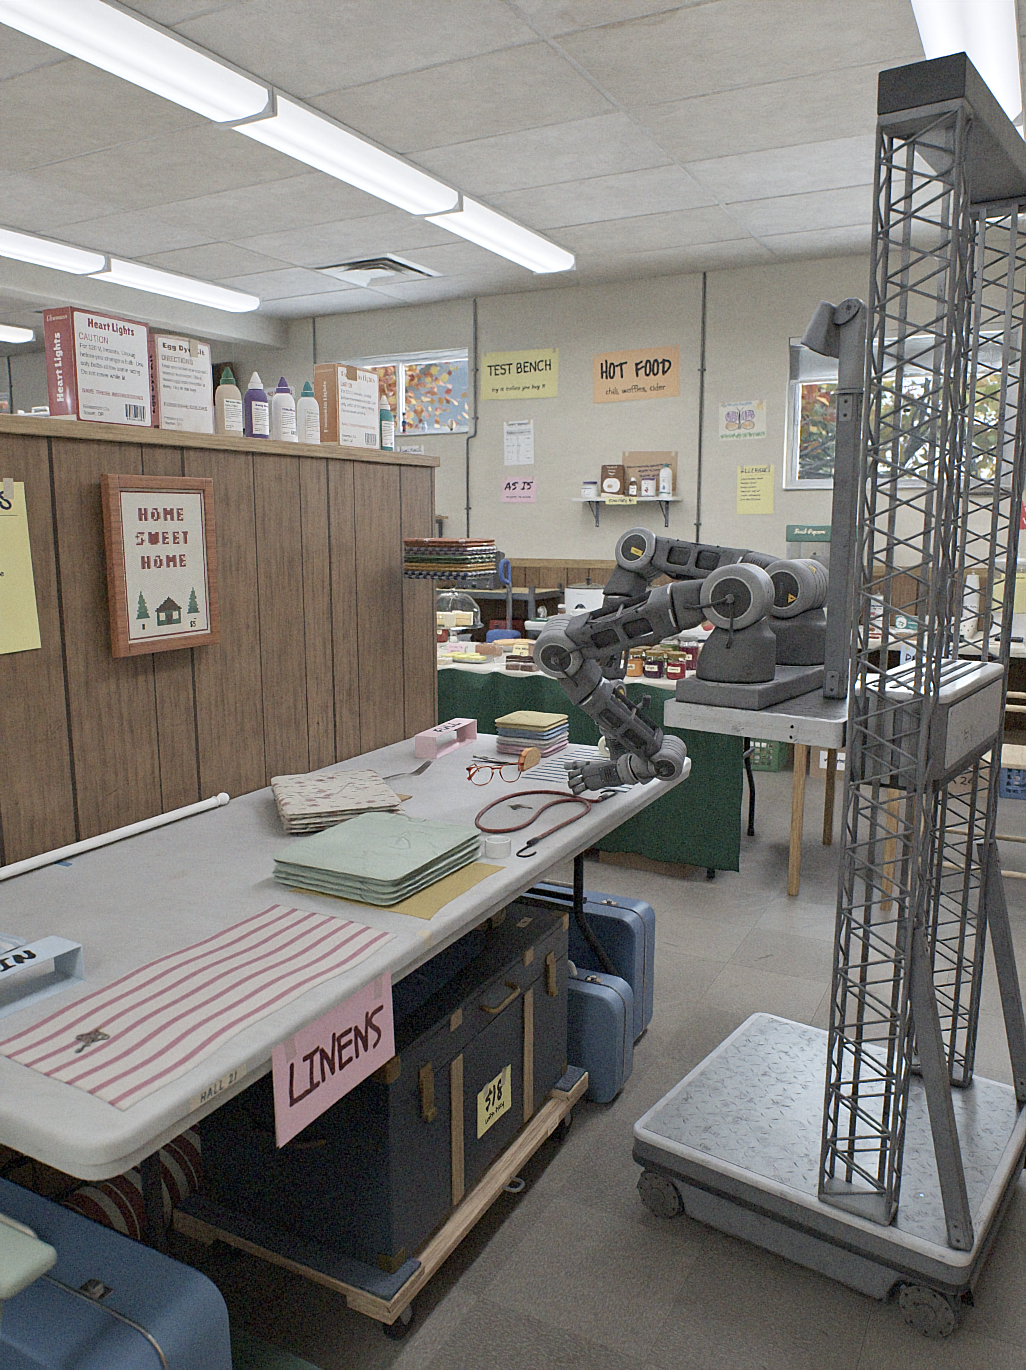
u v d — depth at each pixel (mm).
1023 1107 1977
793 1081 2079
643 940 2540
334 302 6666
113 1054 1118
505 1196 2000
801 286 5629
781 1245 1755
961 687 1626
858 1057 1689
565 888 2704
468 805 2108
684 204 4579
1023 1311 1687
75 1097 1035
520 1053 1952
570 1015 2317
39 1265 917
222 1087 1090
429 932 1459
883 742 1543
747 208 4633
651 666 3773
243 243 5217
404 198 4205
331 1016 1256
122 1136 973
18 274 5382
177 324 6395
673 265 5695
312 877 1605
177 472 1971
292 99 3379
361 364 7140
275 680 2274
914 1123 1926
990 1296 1723
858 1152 1840
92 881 1661
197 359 2052
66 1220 1283
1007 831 4343
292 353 7322
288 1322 1676
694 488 6086
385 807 1952
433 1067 1646
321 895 1600
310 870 1622
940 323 1466
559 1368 1583
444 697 4124
